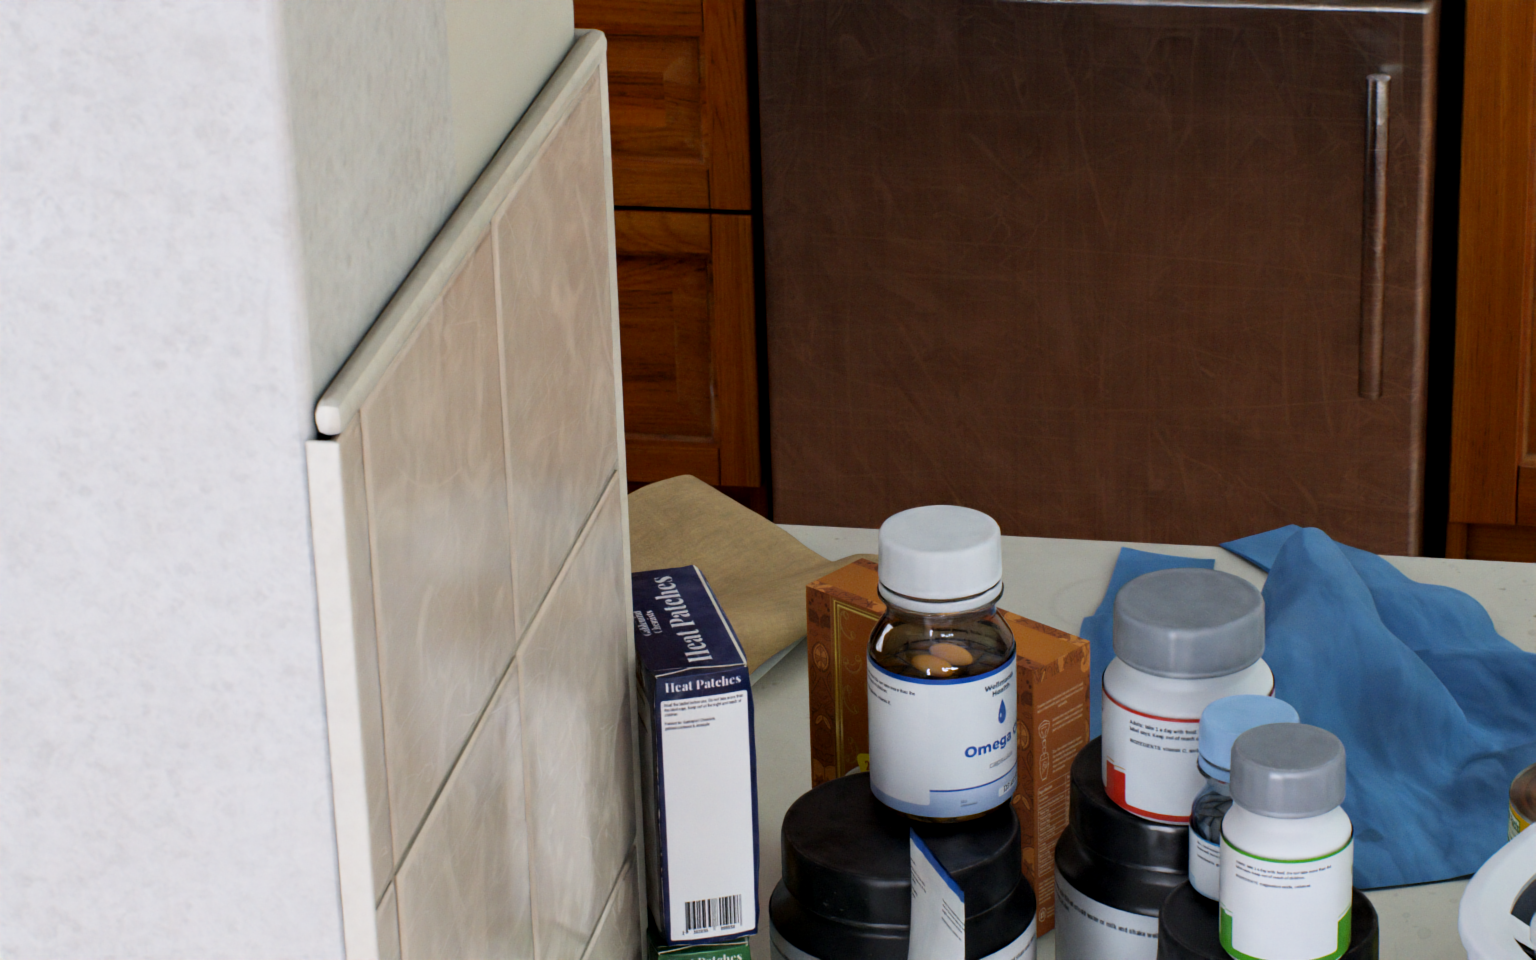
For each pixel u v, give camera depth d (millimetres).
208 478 1248
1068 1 3854
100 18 1197
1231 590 1731
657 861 1645
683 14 4006
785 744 2055
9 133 1216
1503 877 1629
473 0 1387
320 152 1231
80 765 1296
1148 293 3949
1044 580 2209
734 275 4101
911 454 4058
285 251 1215
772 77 3935
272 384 1232
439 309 1336
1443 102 4058
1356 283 3907
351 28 1255
